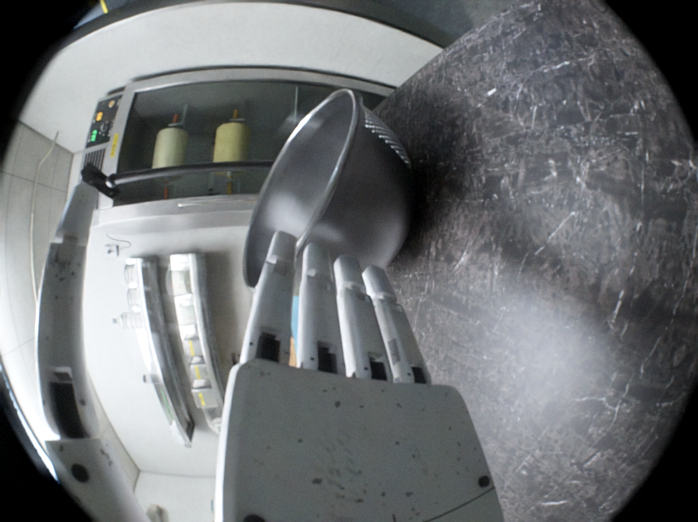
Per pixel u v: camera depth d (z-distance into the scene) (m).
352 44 0.701
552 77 0.080
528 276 0.128
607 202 0.073
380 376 0.083
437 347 0.215
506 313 0.145
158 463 1.109
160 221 0.781
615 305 0.071
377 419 0.056
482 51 0.120
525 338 0.129
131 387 1.085
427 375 0.092
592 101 0.063
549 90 0.086
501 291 0.149
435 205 0.208
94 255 0.968
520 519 0.084
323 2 0.466
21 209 0.337
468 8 0.686
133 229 0.863
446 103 0.173
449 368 0.199
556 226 0.106
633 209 0.058
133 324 0.981
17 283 0.328
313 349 0.077
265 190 0.321
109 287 1.033
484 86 0.132
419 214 0.231
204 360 1.199
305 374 0.058
